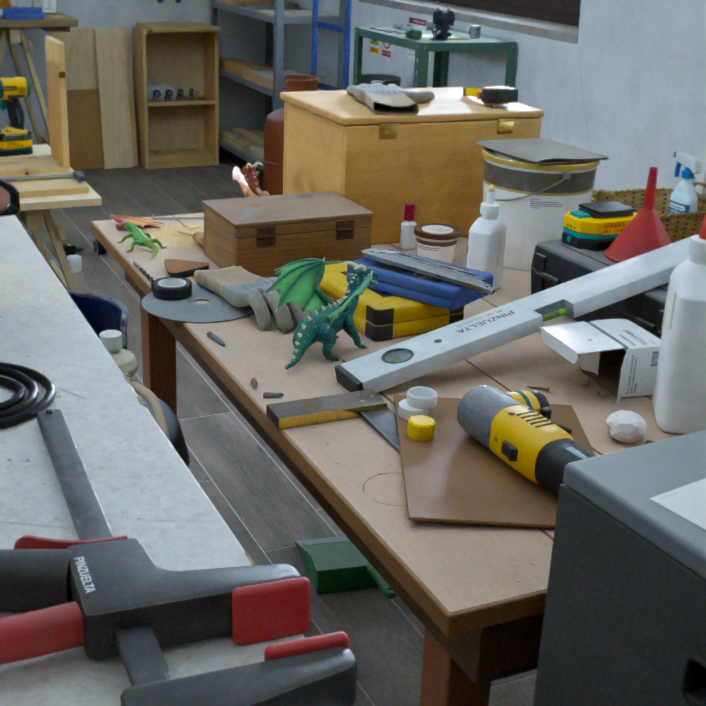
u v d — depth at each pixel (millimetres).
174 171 5790
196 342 1565
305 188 2131
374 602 2234
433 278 1598
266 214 1832
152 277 1786
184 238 2024
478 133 2045
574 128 3685
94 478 645
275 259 1821
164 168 5848
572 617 913
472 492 1154
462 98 2188
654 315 1523
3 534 584
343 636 464
